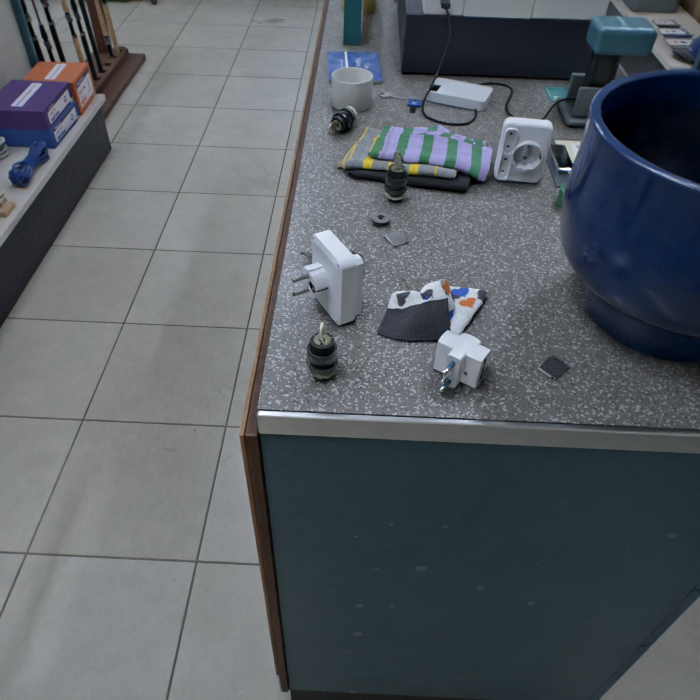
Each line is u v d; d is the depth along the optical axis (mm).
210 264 2271
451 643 1003
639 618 909
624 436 608
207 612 1393
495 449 639
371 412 614
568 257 655
